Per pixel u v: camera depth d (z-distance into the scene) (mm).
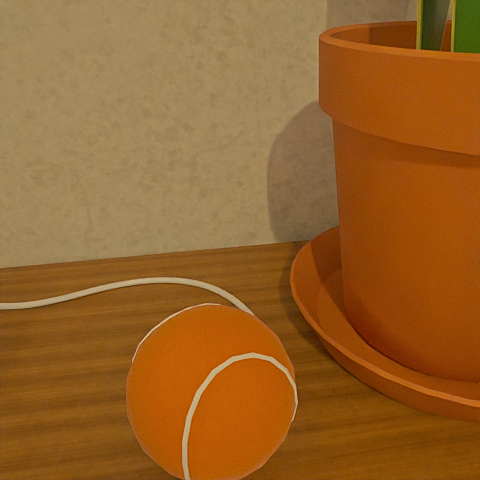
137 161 325
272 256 330
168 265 321
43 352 246
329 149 343
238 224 361
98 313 275
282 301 283
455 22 178
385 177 180
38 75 289
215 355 151
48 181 322
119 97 303
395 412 208
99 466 187
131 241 354
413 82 148
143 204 341
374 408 210
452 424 202
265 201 355
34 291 296
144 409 153
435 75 143
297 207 362
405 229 184
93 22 280
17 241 340
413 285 195
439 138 150
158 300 285
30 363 239
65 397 219
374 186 187
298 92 319
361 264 217
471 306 186
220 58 301
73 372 233
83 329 262
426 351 210
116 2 277
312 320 224
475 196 159
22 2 270
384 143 173
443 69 140
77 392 221
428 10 201
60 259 352
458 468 184
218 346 154
